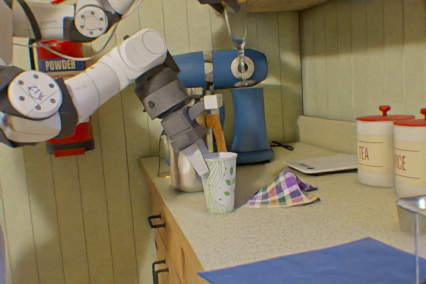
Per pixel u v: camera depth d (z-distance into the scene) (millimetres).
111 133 1679
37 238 1658
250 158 1415
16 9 1150
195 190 1119
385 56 1286
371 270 622
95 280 1722
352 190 1044
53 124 753
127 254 1739
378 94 1335
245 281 615
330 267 641
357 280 596
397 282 583
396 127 950
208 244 765
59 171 1651
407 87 1208
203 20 1712
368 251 686
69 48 1461
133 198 1722
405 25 1192
